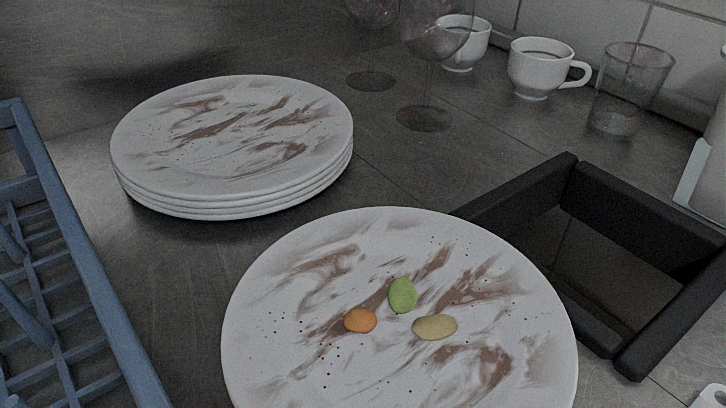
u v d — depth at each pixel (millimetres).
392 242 400
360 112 596
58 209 288
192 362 322
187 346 332
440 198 467
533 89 613
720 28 555
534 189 475
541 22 741
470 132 565
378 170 501
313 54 693
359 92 638
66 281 356
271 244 412
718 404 299
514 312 344
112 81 543
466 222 408
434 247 395
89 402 298
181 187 406
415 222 411
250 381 293
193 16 561
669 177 504
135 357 211
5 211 431
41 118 517
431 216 414
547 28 737
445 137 555
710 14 558
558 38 728
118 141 459
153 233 419
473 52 664
